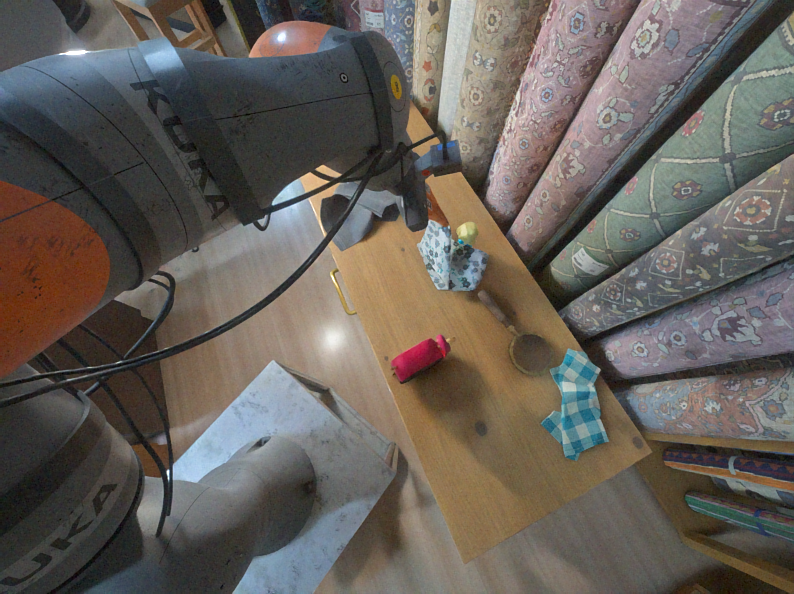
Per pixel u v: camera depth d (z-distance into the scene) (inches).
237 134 8.62
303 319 64.07
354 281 28.42
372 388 58.76
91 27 103.62
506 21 22.68
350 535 26.96
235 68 8.59
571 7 17.07
